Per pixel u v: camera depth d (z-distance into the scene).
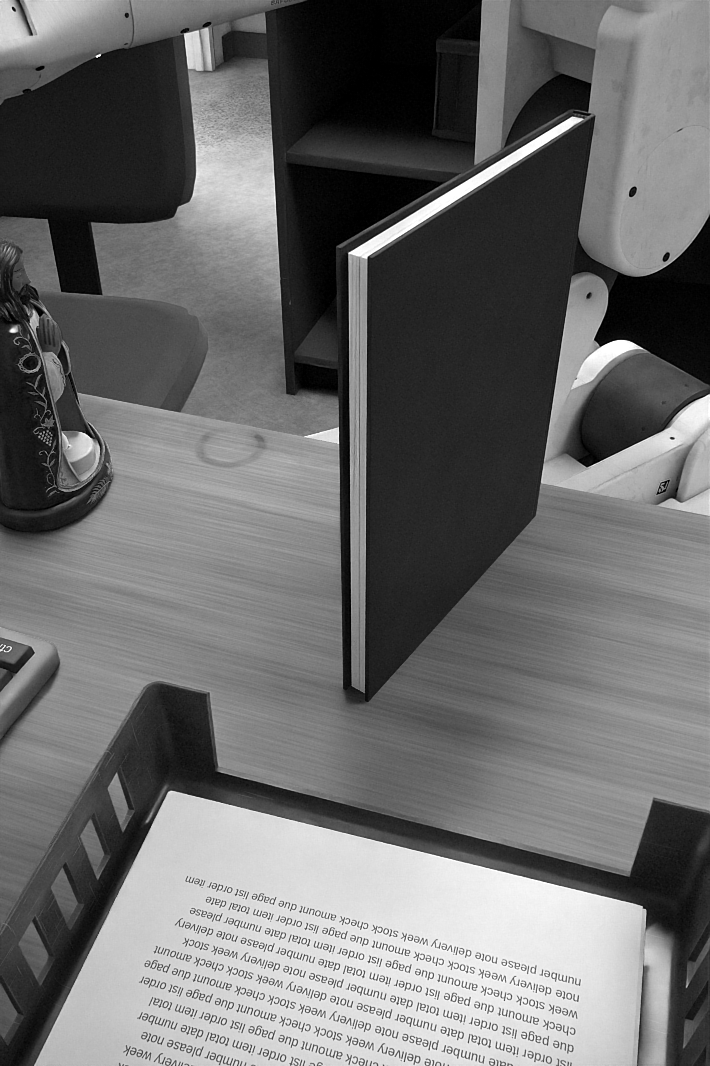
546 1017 0.377
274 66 1.679
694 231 0.988
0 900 0.444
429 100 1.990
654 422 1.248
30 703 0.529
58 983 0.410
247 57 3.939
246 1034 0.373
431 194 0.409
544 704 0.527
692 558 0.613
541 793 0.485
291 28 1.694
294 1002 0.382
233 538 0.629
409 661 0.550
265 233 2.708
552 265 0.507
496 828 0.471
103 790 0.425
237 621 0.574
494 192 0.425
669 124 0.881
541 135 0.467
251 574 0.604
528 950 0.397
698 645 0.558
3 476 0.619
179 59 1.206
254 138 3.258
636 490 1.199
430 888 0.417
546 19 0.893
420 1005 0.381
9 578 0.602
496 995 0.383
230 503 0.655
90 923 0.430
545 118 0.955
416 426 0.449
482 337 0.471
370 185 2.298
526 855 0.450
